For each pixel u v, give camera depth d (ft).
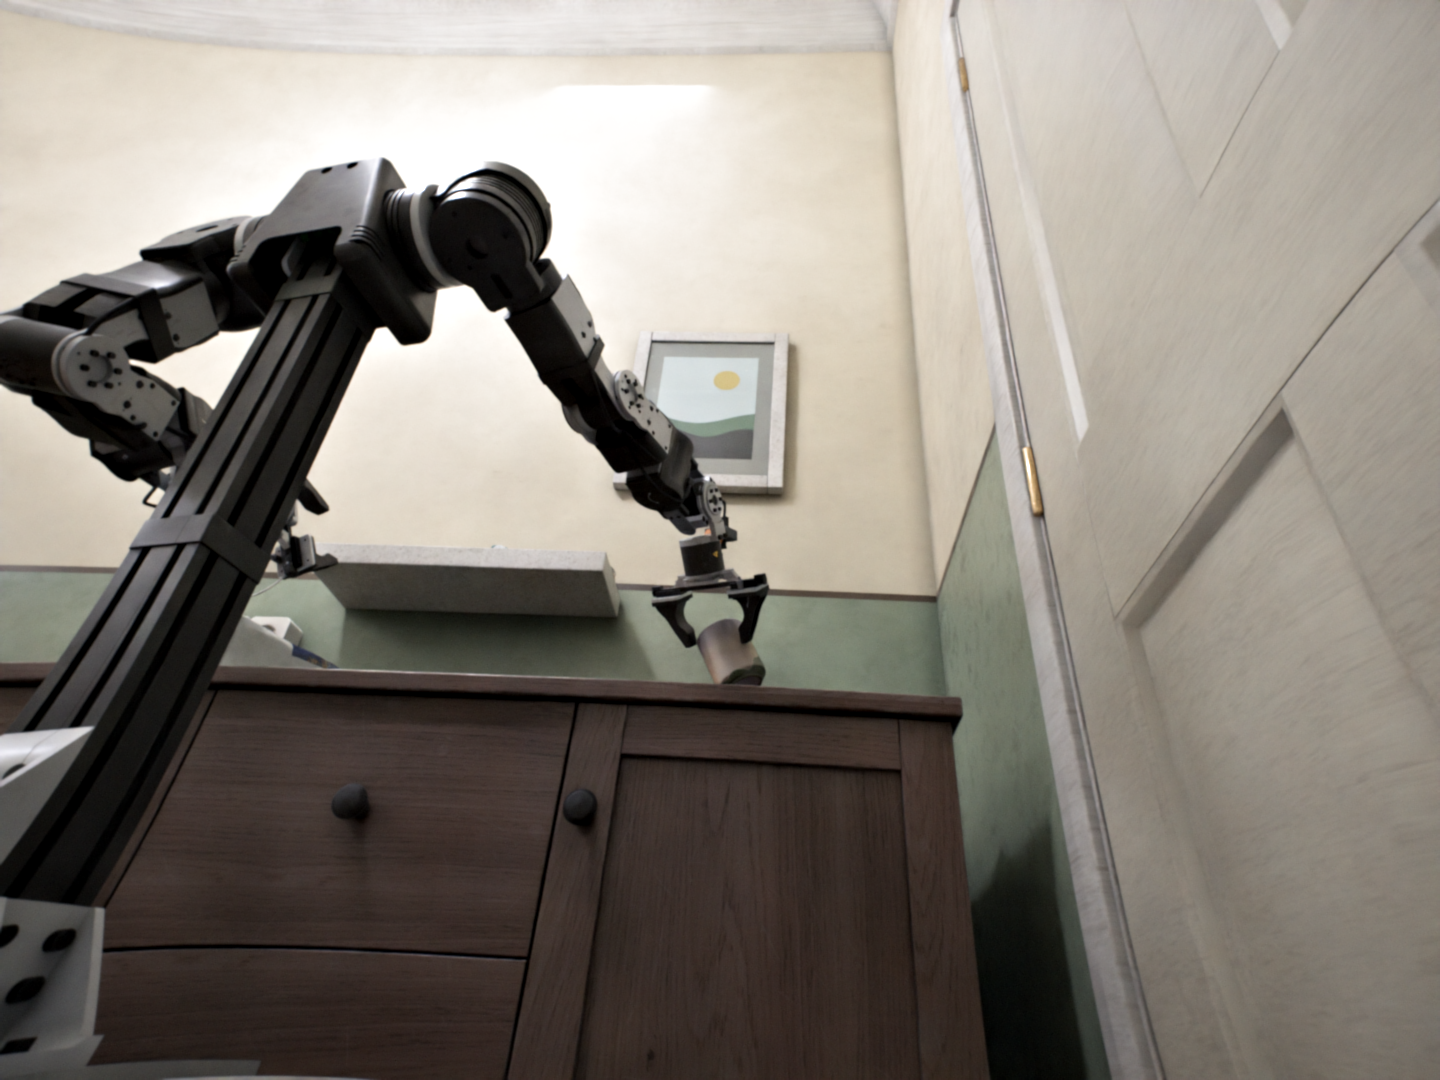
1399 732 1.310
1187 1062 1.889
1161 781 2.003
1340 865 1.413
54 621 5.036
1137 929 2.104
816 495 5.311
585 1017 2.463
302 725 3.001
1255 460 1.671
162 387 2.629
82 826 1.750
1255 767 1.628
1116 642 2.253
